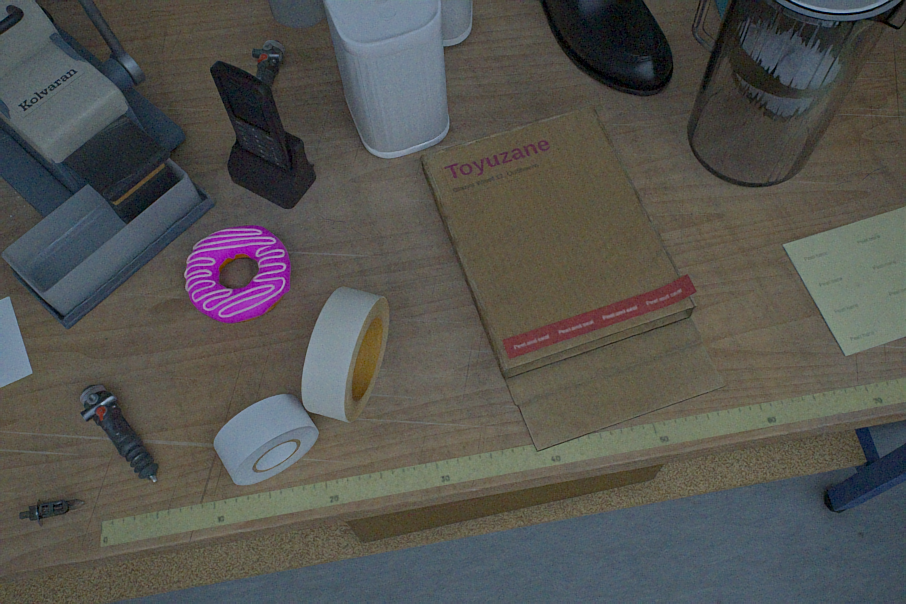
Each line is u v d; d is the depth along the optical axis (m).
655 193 0.862
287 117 0.920
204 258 0.805
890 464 1.340
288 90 0.936
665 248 0.803
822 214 0.844
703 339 0.791
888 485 1.390
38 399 0.787
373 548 1.379
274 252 0.806
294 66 0.951
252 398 0.781
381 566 1.580
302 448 0.735
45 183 0.857
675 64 0.933
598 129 0.867
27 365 0.802
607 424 0.750
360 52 0.740
